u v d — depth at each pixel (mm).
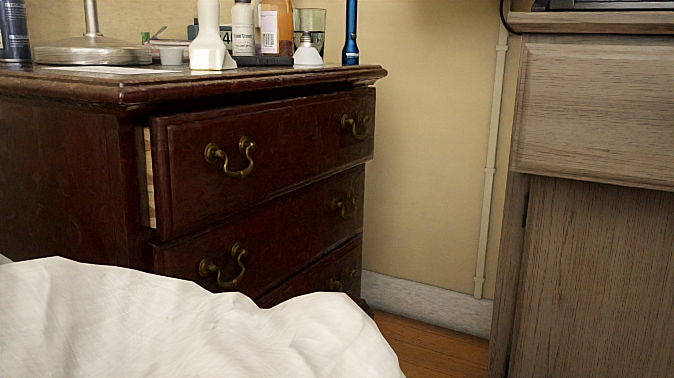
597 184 813
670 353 816
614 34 776
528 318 910
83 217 642
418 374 1317
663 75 594
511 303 939
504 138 1358
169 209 619
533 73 657
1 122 680
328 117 897
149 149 615
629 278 820
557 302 881
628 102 616
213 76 663
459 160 1426
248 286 800
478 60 1346
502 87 1323
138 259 632
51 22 940
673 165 608
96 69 686
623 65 610
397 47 1440
